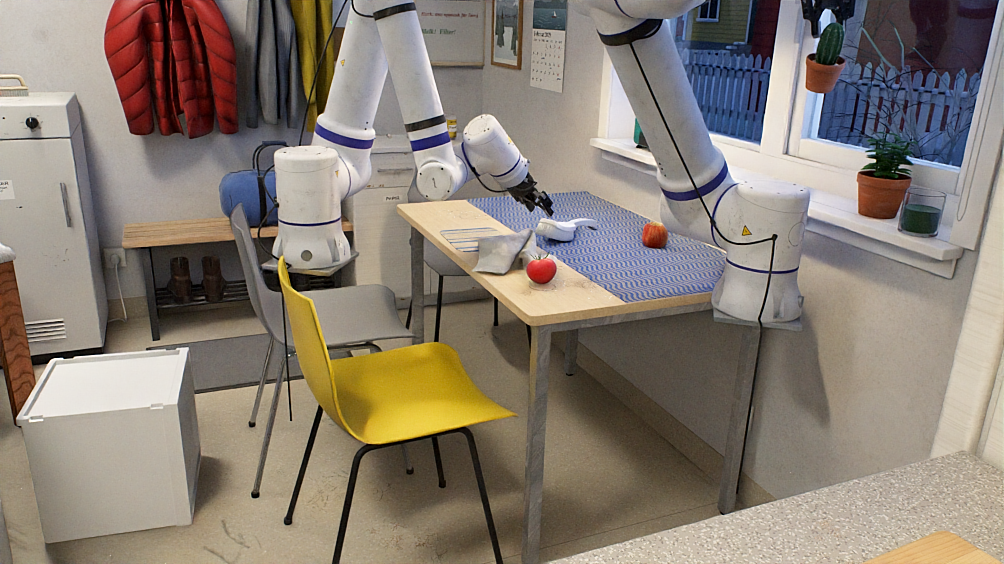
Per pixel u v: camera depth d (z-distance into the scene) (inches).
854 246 72.60
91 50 124.37
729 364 91.28
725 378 92.24
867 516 30.74
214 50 123.48
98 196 131.49
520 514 88.47
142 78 122.60
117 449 79.78
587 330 122.84
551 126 126.93
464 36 147.16
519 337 136.59
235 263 144.19
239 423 105.77
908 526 30.21
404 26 70.41
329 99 79.72
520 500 91.01
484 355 129.02
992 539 29.60
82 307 118.73
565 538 84.67
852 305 73.54
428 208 103.58
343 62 77.64
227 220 137.94
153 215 135.90
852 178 77.80
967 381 35.69
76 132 118.27
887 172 68.96
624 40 59.23
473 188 130.32
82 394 82.49
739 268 67.27
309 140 142.42
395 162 135.79
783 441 84.19
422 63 71.74
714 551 28.45
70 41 122.86
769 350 84.73
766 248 65.43
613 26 58.91
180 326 136.72
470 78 150.82
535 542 78.71
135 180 132.98
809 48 81.87
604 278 78.09
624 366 113.49
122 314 138.99
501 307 150.18
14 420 102.99
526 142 136.39
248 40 129.82
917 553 27.34
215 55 123.85
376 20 71.19
